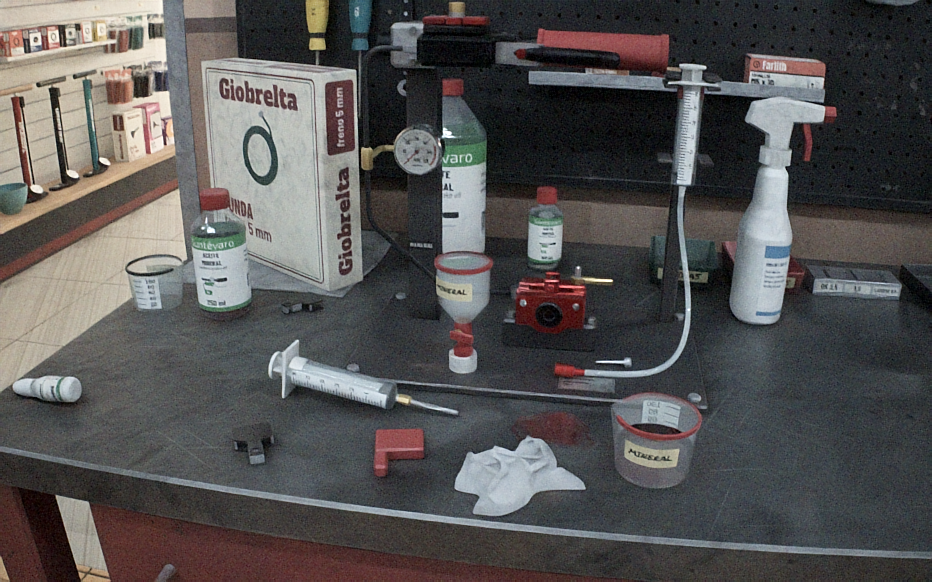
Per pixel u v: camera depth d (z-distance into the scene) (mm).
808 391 700
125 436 608
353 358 734
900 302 904
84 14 4076
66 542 683
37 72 3748
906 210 997
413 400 657
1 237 3239
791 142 991
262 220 956
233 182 979
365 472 578
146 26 4731
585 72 964
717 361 757
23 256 3396
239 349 763
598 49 669
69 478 577
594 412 666
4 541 639
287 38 1043
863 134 972
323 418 648
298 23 1034
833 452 606
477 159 928
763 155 800
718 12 949
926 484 560
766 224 801
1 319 2907
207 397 673
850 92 956
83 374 702
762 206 805
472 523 528
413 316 822
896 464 587
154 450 592
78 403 653
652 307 881
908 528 512
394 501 546
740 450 611
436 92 736
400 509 538
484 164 945
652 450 550
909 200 992
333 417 650
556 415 660
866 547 496
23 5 3583
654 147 1022
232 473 570
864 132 971
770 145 793
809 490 559
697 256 1022
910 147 967
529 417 656
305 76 828
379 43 700
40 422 620
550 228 959
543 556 529
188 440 608
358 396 655
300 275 932
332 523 547
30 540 633
